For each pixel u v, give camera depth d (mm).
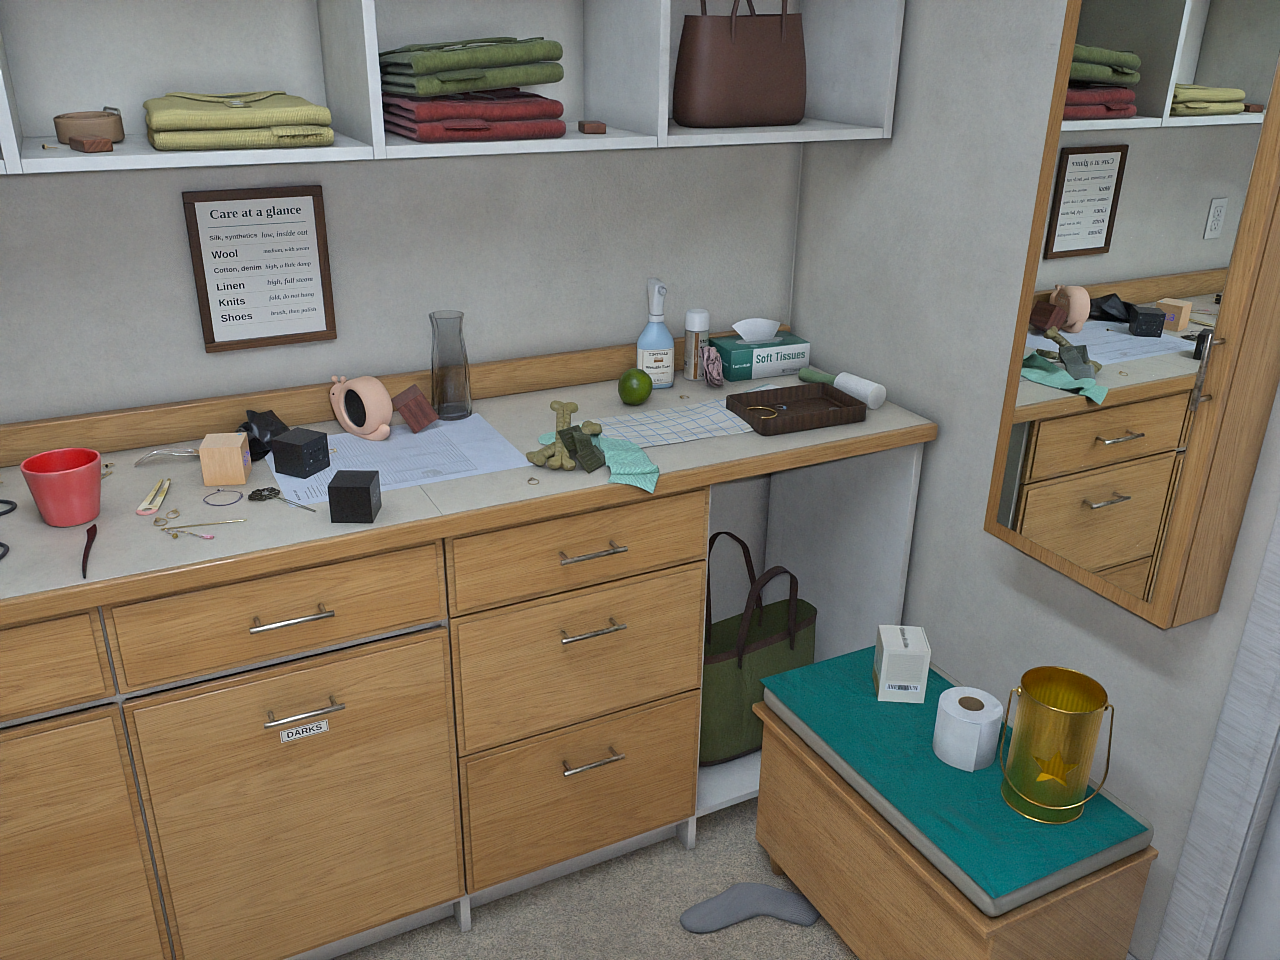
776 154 2355
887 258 2189
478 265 2131
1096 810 1729
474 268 2130
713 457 1933
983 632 2123
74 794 1579
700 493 1918
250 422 1914
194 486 1779
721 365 2311
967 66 1911
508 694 1882
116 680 1564
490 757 1915
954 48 1931
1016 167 1851
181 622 1559
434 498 1750
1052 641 1963
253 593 1594
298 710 1701
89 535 1597
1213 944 1757
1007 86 1838
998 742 1888
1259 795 1636
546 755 1973
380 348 2100
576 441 1879
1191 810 1753
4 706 1485
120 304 1857
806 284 2452
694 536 1948
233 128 1583
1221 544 1580
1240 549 1596
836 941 2056
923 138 2039
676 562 1956
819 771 1897
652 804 2149
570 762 2007
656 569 1940
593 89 2060
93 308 1840
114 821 1624
